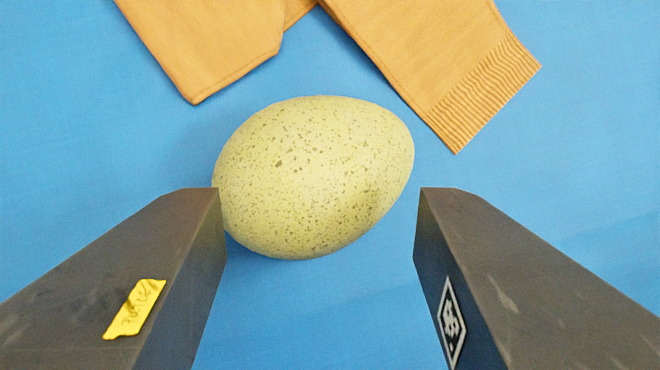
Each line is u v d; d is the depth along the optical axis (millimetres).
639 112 204
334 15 187
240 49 175
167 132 181
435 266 103
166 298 77
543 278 83
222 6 174
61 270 84
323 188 128
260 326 183
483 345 73
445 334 94
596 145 201
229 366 181
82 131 177
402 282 189
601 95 202
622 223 201
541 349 67
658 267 202
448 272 92
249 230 135
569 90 200
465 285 82
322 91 188
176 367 83
